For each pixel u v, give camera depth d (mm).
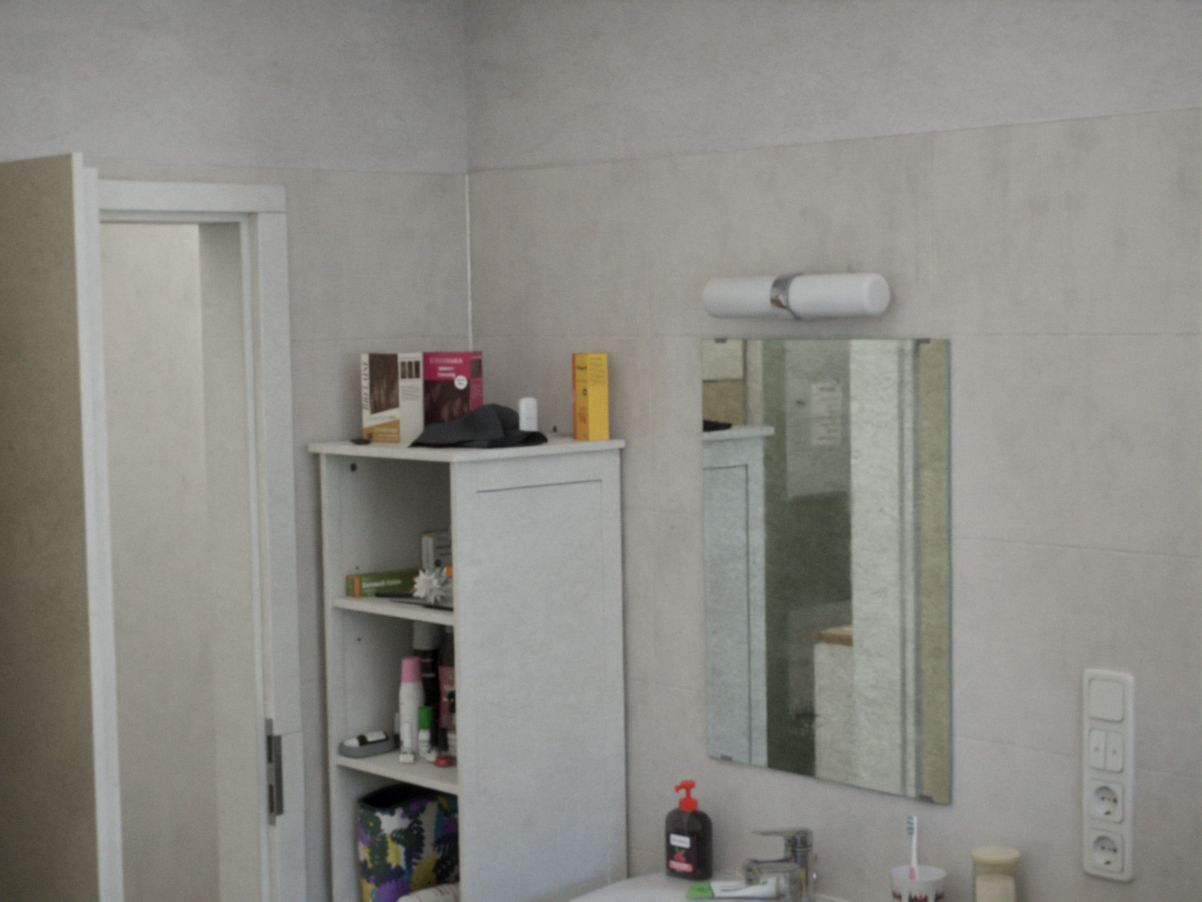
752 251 3309
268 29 3522
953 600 3059
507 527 3391
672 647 3502
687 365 3433
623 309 3537
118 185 3310
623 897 3340
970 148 2984
